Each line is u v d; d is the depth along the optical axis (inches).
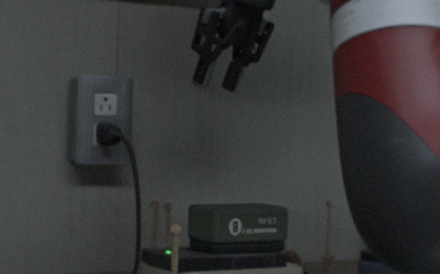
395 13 30.93
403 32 30.68
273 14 65.41
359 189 30.22
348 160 30.78
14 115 57.51
